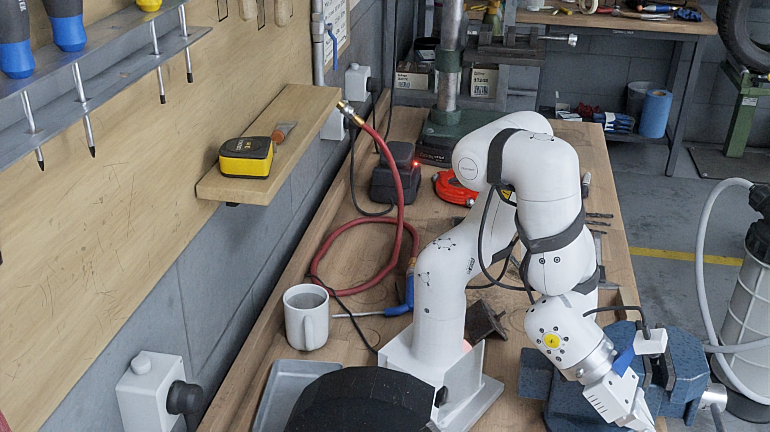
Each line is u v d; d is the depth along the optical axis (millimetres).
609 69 4339
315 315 1248
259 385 1209
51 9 576
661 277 3140
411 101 2397
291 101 1223
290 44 1297
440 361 1104
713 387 1076
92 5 675
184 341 1015
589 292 968
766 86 4227
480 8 3725
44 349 659
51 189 643
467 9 3750
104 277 749
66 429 742
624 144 4401
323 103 1218
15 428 629
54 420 718
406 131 2178
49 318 661
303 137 1091
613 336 1084
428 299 1052
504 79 2302
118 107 740
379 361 1159
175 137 878
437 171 1942
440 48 2040
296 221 1532
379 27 2247
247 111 1115
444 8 1990
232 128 1061
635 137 4062
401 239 1630
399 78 2438
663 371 1040
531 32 1970
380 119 2210
